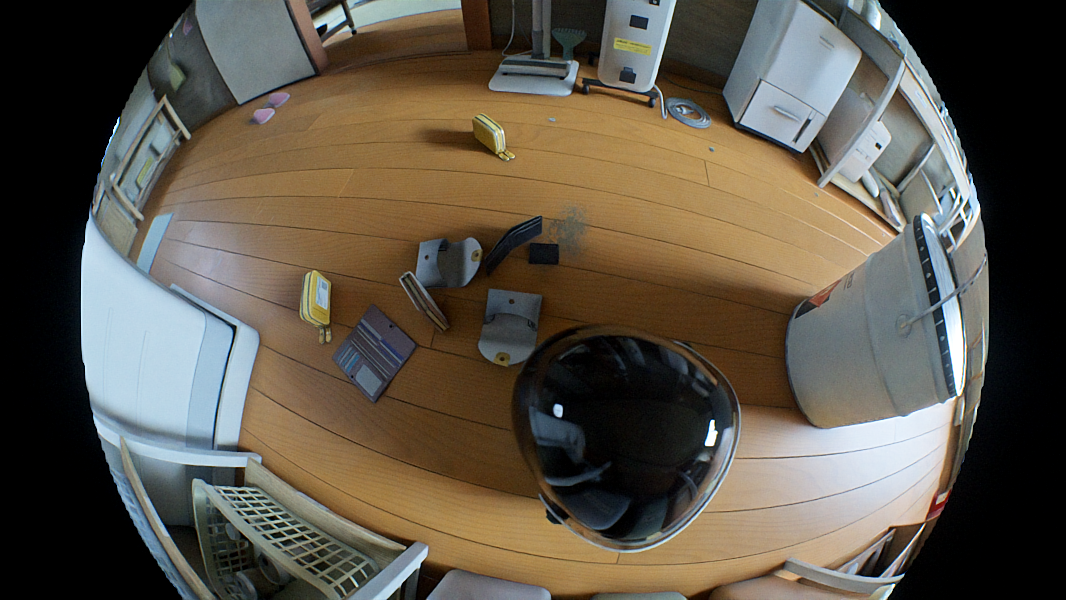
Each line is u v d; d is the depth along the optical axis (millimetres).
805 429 456
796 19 328
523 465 464
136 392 173
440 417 492
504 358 498
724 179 684
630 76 594
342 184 691
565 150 706
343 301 570
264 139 840
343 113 828
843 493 382
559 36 756
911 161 517
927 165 419
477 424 489
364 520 418
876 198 642
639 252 601
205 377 386
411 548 377
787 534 375
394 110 803
